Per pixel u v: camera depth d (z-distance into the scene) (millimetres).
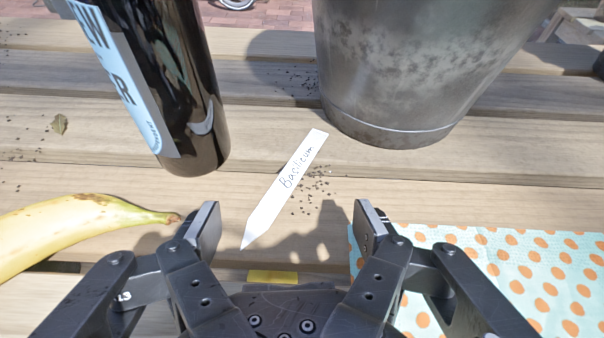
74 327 76
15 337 137
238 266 174
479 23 136
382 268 92
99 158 223
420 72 162
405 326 144
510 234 180
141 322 143
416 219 186
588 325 147
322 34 188
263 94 271
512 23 139
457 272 98
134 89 143
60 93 273
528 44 357
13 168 203
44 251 152
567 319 149
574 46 357
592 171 219
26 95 258
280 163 219
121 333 96
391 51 157
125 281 97
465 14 132
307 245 172
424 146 227
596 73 312
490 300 87
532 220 189
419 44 148
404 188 203
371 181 206
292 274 651
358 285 85
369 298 83
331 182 204
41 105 250
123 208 168
